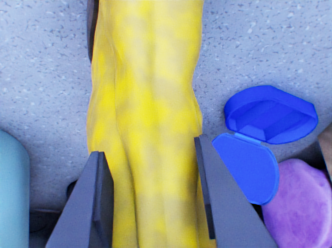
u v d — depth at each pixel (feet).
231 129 1.265
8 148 1.241
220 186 0.497
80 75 1.093
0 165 1.191
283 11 0.976
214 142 1.256
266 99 1.160
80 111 1.213
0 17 0.931
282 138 1.357
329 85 1.206
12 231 1.146
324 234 1.332
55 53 1.026
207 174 0.514
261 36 1.032
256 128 1.337
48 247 0.470
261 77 1.154
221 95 1.203
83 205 0.507
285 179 1.459
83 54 1.035
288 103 1.190
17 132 1.272
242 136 1.306
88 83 1.120
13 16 0.931
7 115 1.203
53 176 1.498
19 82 1.098
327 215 1.321
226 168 0.516
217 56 1.075
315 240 1.359
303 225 1.397
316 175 1.378
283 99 1.186
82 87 1.131
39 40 0.990
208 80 1.146
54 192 1.594
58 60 1.045
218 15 0.969
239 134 1.298
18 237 1.165
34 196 1.606
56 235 0.481
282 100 1.179
